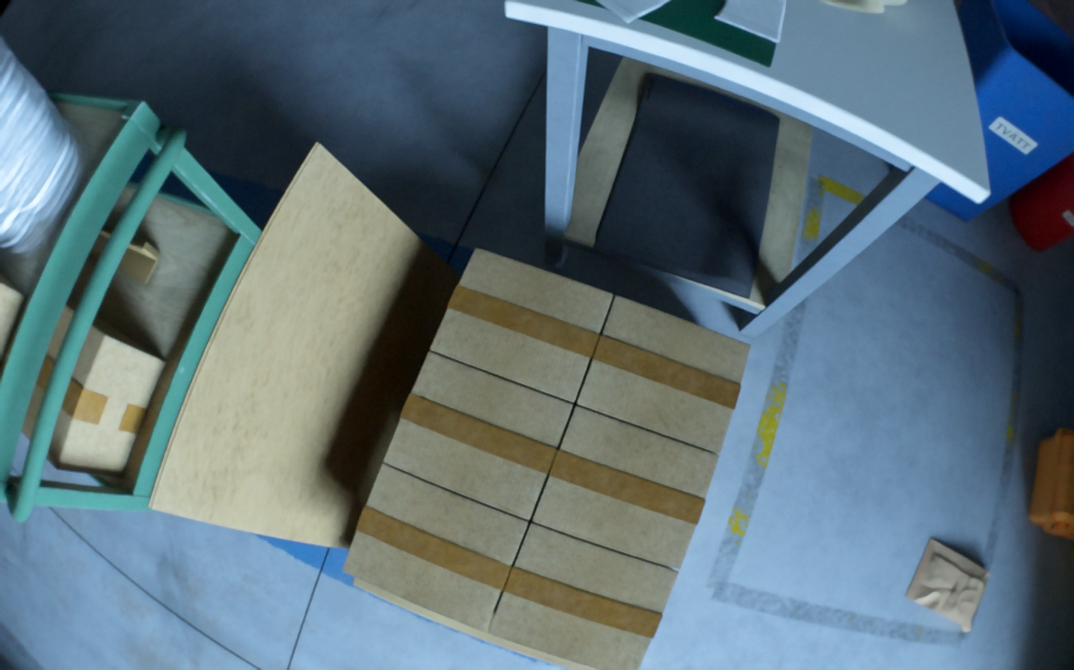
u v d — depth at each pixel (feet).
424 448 3.165
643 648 2.852
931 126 1.711
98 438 2.064
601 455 3.159
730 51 1.756
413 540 3.015
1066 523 3.436
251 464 2.934
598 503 3.084
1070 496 3.414
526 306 3.394
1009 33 3.315
